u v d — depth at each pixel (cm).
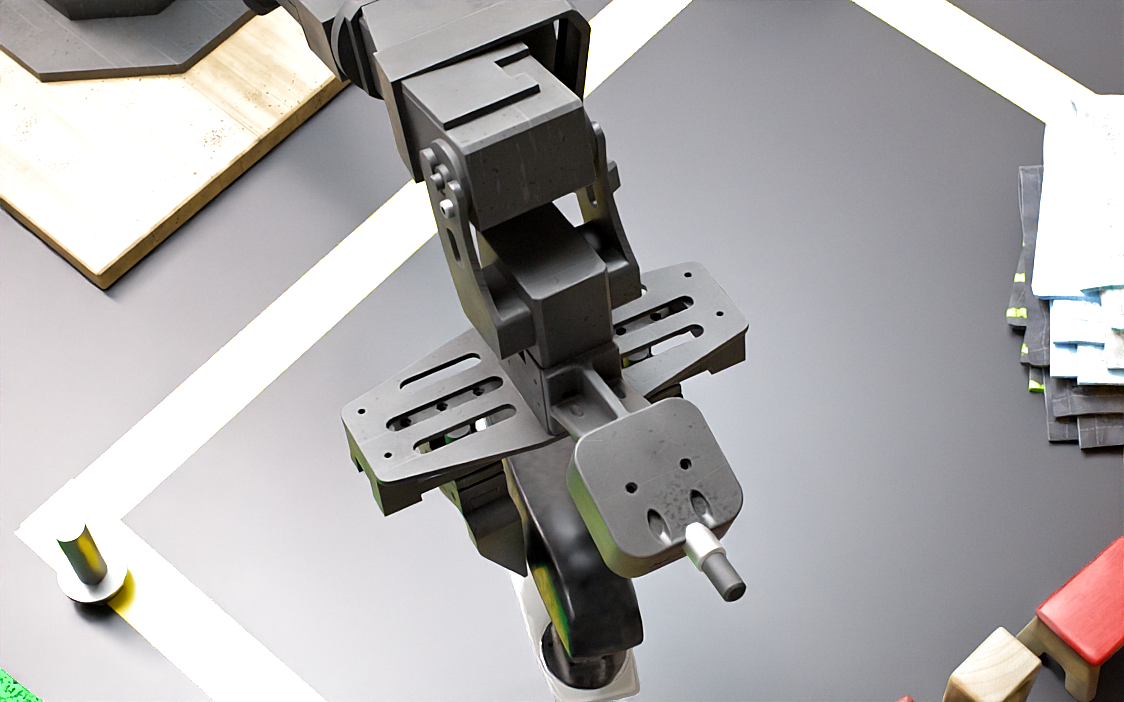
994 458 108.1
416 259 115.9
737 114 120.6
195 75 121.2
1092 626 97.9
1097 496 106.7
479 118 66.5
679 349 75.1
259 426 110.6
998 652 94.4
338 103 122.0
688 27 124.1
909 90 121.1
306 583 105.6
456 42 69.4
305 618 104.6
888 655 102.5
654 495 66.8
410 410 74.1
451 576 105.6
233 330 113.9
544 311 68.2
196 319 114.3
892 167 118.2
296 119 120.4
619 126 120.4
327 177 119.2
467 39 69.3
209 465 109.4
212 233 117.3
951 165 118.1
